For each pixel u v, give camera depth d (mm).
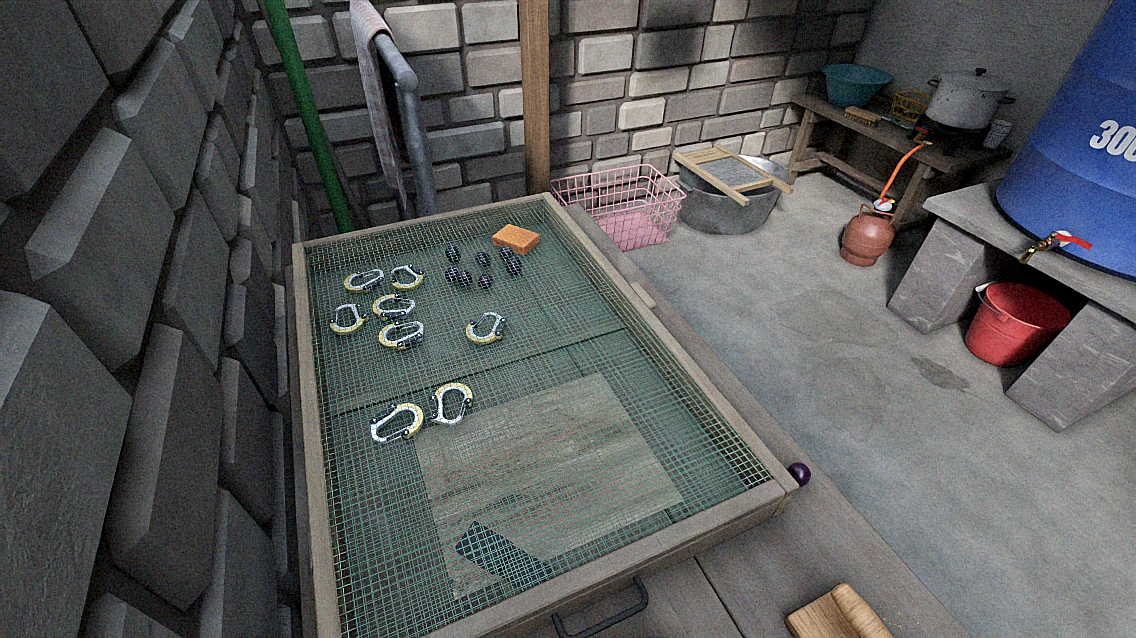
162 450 428
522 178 2429
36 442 289
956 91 2034
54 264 367
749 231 2565
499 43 2006
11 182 348
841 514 649
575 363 847
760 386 1799
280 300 1073
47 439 298
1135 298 1397
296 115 1877
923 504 1464
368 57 1381
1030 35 2047
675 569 597
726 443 693
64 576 281
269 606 570
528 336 892
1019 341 1763
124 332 425
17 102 372
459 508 640
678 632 547
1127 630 1210
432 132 2114
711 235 2534
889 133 2320
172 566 402
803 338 1984
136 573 374
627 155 2593
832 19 2546
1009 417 1700
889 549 615
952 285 1846
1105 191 1394
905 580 587
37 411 297
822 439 1633
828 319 2069
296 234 1567
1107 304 1419
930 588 1290
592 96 2297
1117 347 1445
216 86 990
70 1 506
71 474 310
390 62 1095
